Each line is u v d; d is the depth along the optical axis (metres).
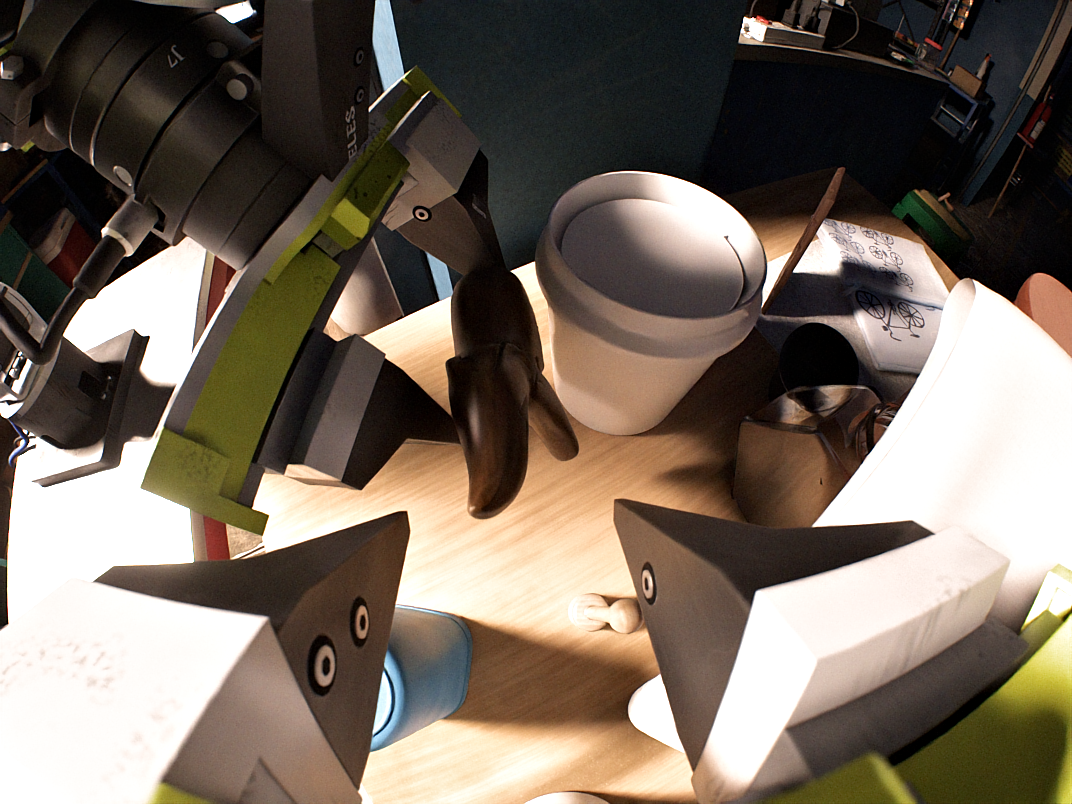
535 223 0.346
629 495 0.247
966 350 0.065
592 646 0.207
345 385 0.101
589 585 0.224
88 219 1.175
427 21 0.169
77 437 0.244
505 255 0.362
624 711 0.189
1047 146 1.743
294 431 0.097
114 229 0.065
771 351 0.292
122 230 0.067
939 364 0.081
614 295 0.170
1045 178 1.992
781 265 0.333
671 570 0.060
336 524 0.244
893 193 1.765
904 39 1.409
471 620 0.217
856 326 0.299
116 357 0.284
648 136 0.314
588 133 0.287
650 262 0.179
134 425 0.266
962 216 1.746
